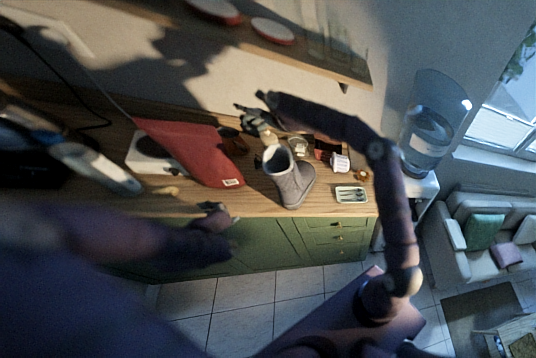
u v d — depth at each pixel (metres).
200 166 0.592
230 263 1.031
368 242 1.253
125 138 0.634
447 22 0.686
